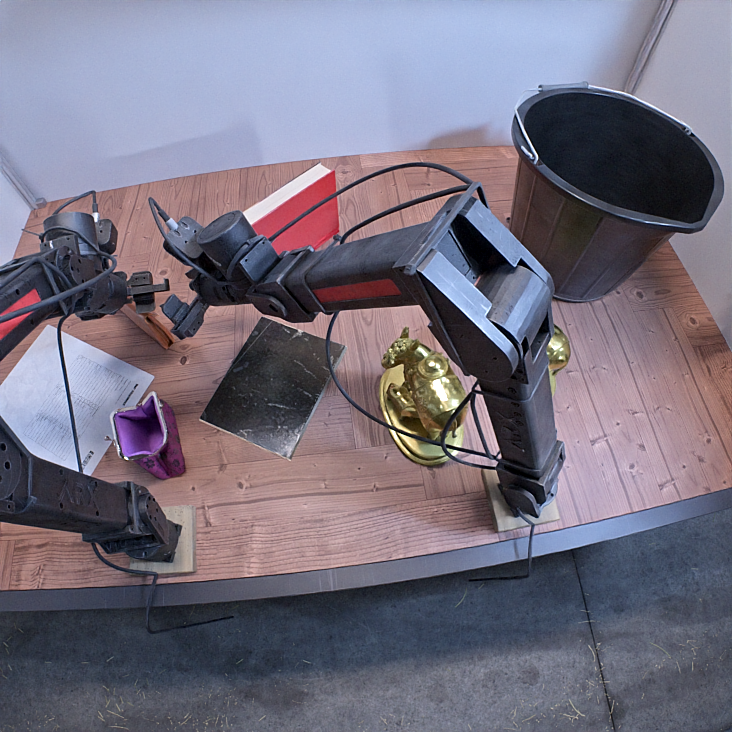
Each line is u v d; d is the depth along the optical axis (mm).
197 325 582
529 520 569
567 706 1032
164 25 662
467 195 301
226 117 845
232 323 764
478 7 709
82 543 586
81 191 930
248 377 710
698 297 795
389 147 973
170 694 1047
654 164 696
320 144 941
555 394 699
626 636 1110
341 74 802
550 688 1056
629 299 790
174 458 605
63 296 309
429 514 613
